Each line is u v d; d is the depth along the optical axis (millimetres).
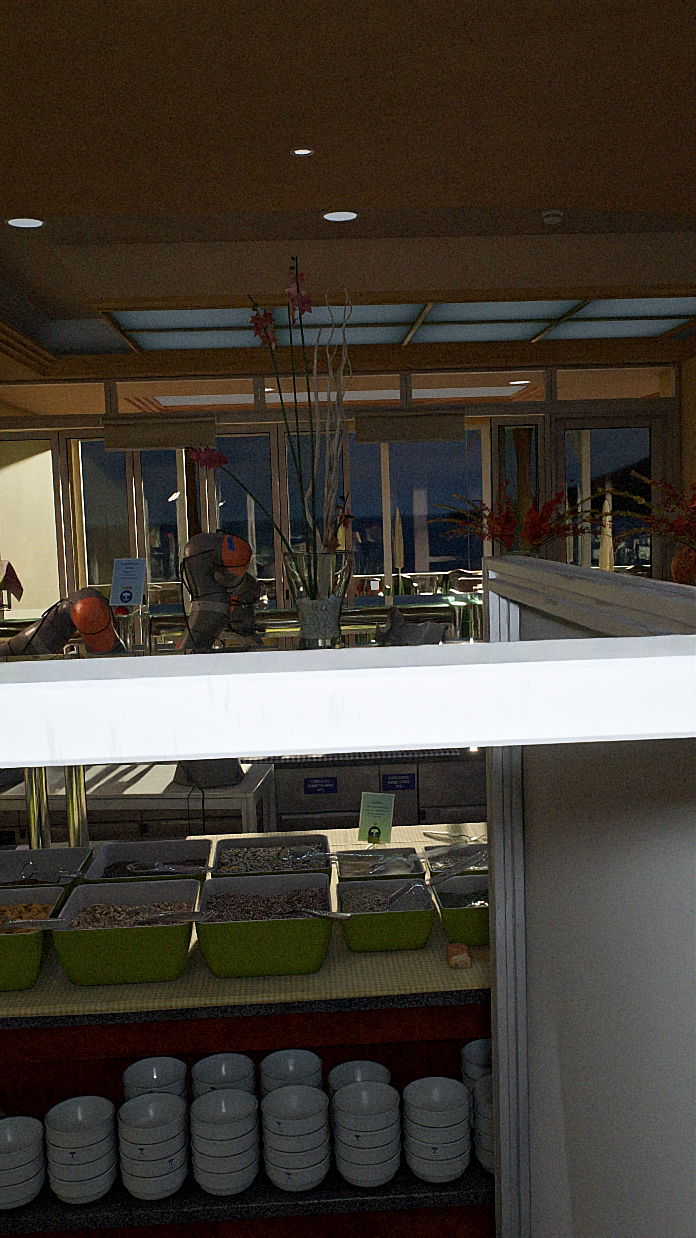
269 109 3059
